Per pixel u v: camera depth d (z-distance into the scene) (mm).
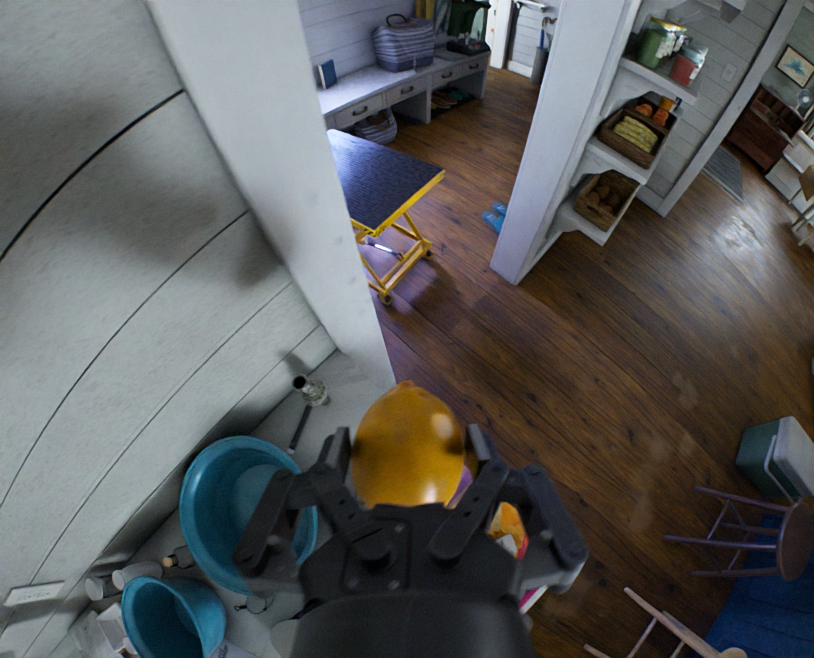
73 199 114
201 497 388
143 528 376
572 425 1342
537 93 2743
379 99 1849
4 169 64
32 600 163
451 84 2695
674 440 1259
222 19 102
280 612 364
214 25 102
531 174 1057
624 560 1047
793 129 1703
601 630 909
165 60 106
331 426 496
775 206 2158
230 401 398
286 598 376
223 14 100
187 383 306
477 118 2435
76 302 151
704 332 1501
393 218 1078
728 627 675
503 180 2037
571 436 1321
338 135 1316
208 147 173
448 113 2478
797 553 429
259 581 86
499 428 1358
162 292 218
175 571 379
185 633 317
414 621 52
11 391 120
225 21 104
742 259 1758
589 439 1308
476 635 50
